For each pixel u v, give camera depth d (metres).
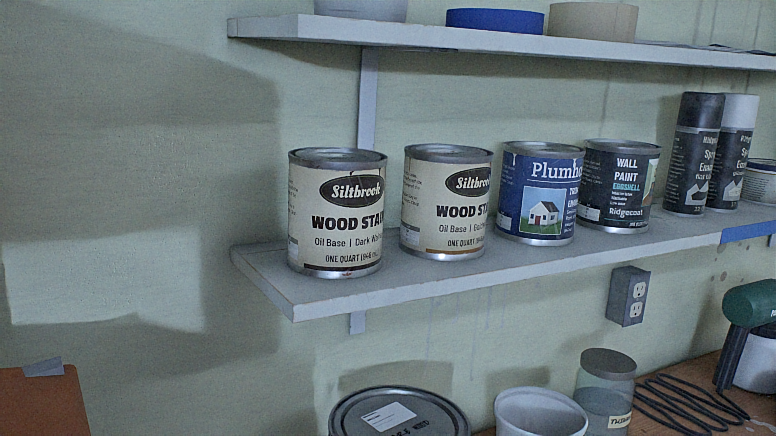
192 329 0.738
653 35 1.036
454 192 0.699
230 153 0.708
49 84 0.598
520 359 1.068
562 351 1.123
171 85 0.656
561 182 0.782
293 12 0.705
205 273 0.729
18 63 0.580
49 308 0.649
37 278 0.635
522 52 0.639
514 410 0.948
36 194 0.616
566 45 0.668
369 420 0.724
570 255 0.768
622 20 0.759
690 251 1.261
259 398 0.812
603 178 0.876
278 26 0.542
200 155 0.691
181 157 0.681
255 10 0.682
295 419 0.850
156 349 0.721
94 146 0.632
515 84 0.905
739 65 0.845
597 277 1.122
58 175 0.622
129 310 0.693
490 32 0.610
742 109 1.011
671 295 1.266
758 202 1.136
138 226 0.675
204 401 0.771
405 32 0.560
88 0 0.597
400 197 0.849
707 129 0.967
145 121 0.652
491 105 0.892
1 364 0.638
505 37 0.622
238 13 0.674
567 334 1.119
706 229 0.934
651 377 1.256
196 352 0.748
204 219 0.712
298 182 0.633
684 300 1.297
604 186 0.877
